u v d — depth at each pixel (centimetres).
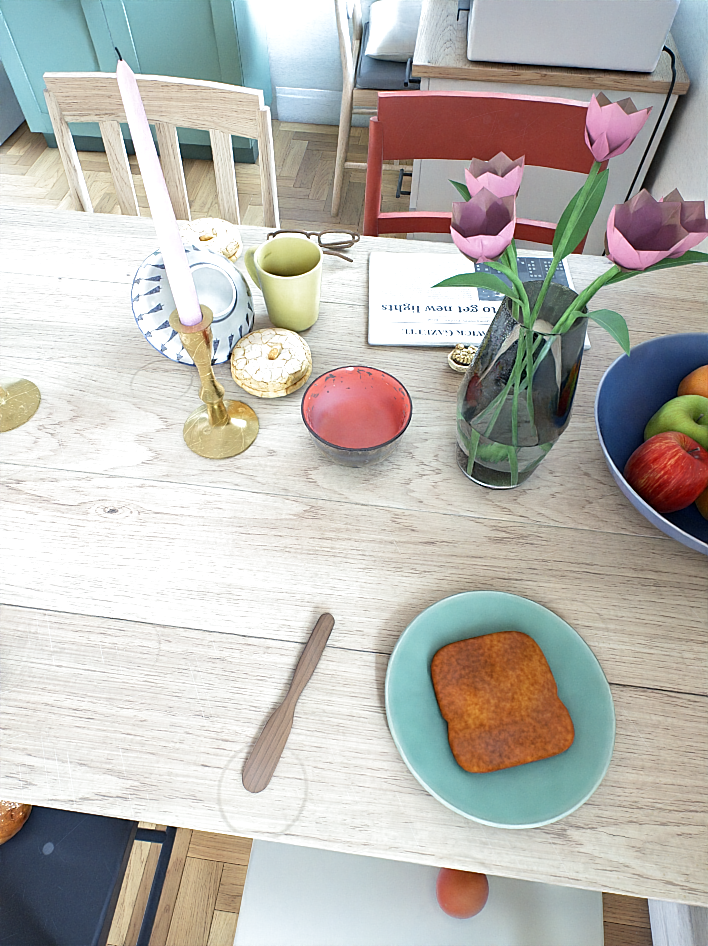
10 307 83.8
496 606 58.4
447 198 154.9
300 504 66.3
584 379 77.2
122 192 115.3
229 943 104.1
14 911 69.6
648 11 118.4
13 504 66.0
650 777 51.3
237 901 107.4
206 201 229.2
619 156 141.2
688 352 70.9
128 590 60.4
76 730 53.0
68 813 75.1
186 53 209.6
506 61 128.5
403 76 184.2
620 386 69.1
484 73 129.9
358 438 69.3
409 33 180.3
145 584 60.8
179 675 55.8
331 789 50.6
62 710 53.9
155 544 63.4
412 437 71.6
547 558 62.9
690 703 54.8
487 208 42.2
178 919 105.9
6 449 70.1
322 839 48.6
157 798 50.1
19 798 50.0
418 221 110.2
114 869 72.0
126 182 113.7
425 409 74.1
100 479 67.9
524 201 152.9
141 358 78.6
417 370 77.8
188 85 99.7
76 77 100.6
